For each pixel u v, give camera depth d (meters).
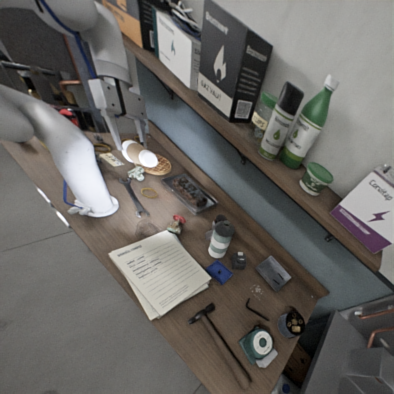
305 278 0.853
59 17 0.335
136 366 1.053
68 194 0.632
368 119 0.442
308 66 0.461
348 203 0.426
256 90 0.516
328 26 0.404
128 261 0.572
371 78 0.404
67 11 0.312
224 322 0.613
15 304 0.985
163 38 0.522
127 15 0.528
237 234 0.881
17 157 0.628
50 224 1.280
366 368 0.626
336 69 0.432
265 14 0.460
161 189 0.834
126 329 1.130
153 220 0.721
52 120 0.418
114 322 1.124
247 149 0.474
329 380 0.638
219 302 0.646
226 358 0.538
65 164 0.472
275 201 0.751
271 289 0.780
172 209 0.795
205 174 0.923
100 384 0.953
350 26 0.384
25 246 1.148
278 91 0.533
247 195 0.833
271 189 0.732
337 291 0.795
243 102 0.510
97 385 0.947
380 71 0.391
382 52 0.376
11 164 1.399
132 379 1.016
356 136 0.474
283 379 0.987
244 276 0.757
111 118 0.455
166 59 0.552
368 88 0.415
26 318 0.973
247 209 0.883
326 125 0.502
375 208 0.394
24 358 0.894
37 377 0.878
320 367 0.652
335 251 0.696
